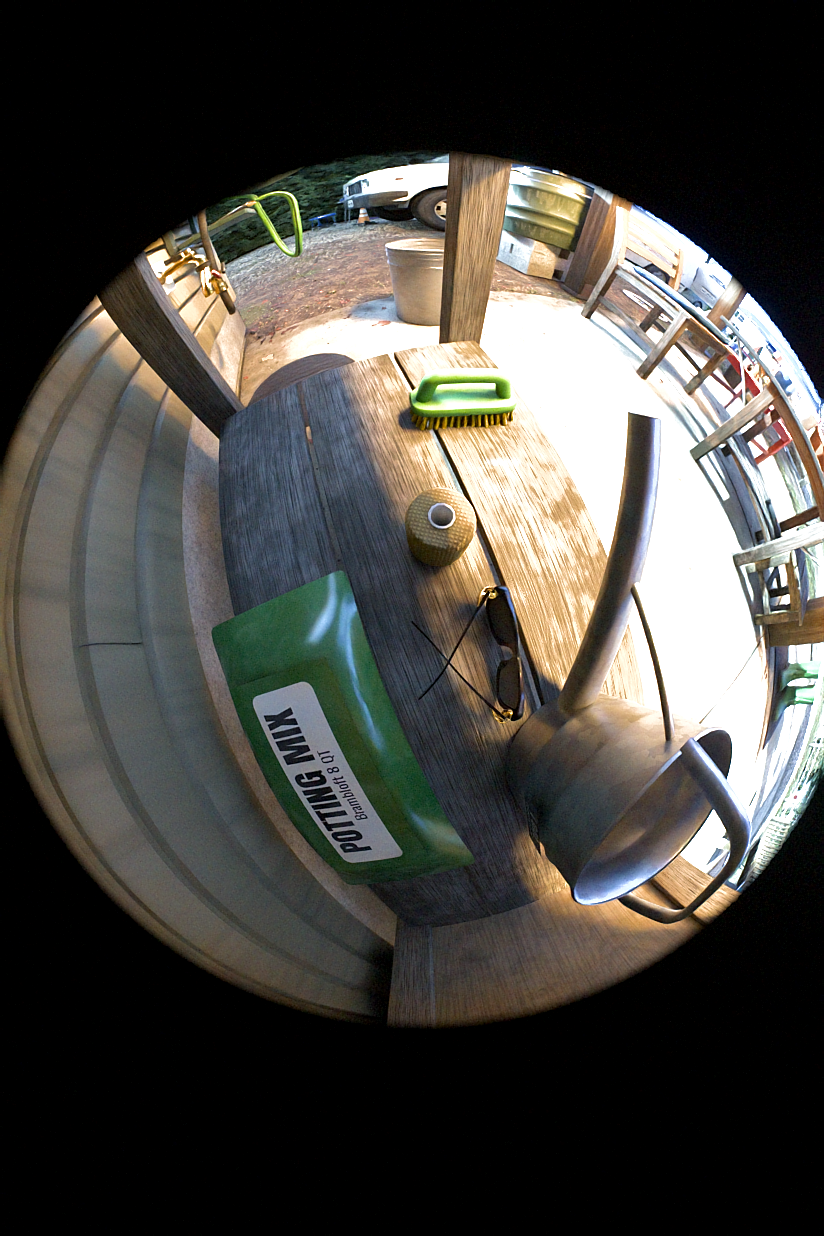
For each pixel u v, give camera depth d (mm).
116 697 143
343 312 667
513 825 286
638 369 629
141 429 221
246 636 265
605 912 138
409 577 328
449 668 316
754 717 474
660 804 166
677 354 728
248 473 347
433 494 265
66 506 94
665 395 642
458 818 289
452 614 323
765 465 658
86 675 113
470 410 319
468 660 317
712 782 68
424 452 349
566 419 596
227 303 267
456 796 294
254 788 307
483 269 215
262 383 613
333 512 338
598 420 600
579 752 185
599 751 165
